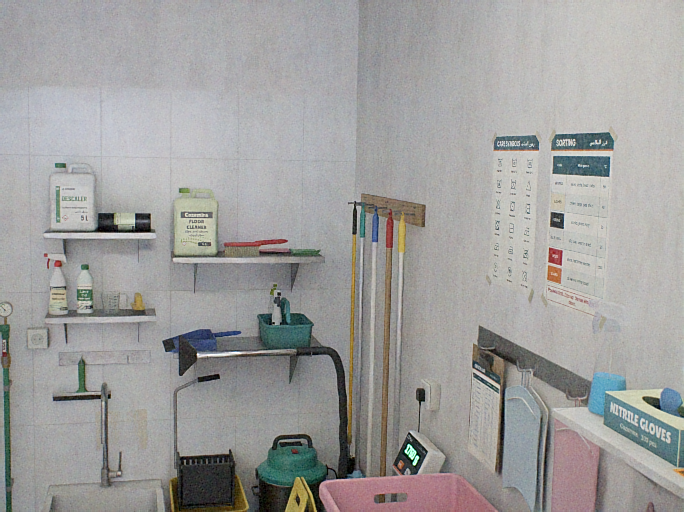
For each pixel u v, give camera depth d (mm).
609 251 1961
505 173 2506
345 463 3927
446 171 2982
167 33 3956
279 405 4256
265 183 4120
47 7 3833
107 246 3995
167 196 4028
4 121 3839
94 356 4029
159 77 3970
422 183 3230
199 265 4096
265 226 4143
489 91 2619
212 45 4005
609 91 1959
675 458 1477
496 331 2575
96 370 4046
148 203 4013
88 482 4095
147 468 4149
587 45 2053
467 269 2797
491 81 2605
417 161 3286
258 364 4210
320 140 4155
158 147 3995
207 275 4109
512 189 2460
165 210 4033
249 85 4062
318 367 4278
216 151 4054
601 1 1991
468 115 2784
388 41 3655
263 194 4124
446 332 2988
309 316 4239
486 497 2653
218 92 4026
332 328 4271
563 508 2110
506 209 2500
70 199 3787
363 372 4072
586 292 2060
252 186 4109
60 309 3854
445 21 2987
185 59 3986
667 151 1747
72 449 4062
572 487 2065
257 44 4049
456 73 2887
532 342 2342
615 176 1936
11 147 3858
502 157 2526
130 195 3992
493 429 2521
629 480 1885
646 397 1718
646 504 1823
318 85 4132
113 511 4002
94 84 3912
